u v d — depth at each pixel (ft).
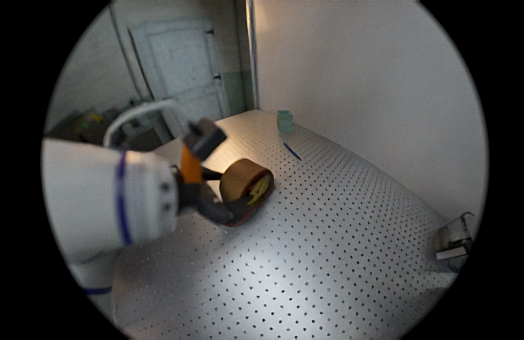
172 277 0.522
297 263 0.664
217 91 5.314
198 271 0.601
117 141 0.183
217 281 0.565
